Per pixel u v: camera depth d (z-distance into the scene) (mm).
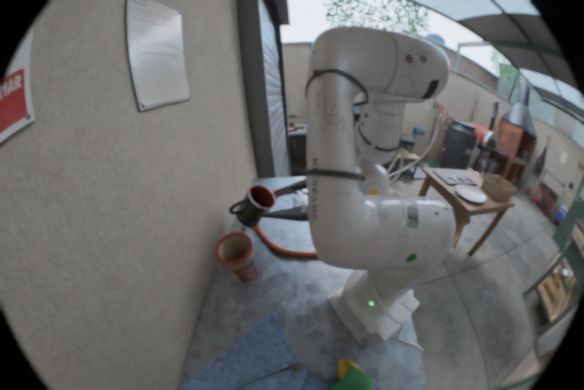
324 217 129
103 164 122
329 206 125
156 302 184
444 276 1019
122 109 137
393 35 99
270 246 437
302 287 342
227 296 325
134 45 114
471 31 765
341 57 110
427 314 812
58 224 62
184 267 275
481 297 711
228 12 353
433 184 1083
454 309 753
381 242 121
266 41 845
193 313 271
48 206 51
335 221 125
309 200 148
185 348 212
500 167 2029
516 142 1429
